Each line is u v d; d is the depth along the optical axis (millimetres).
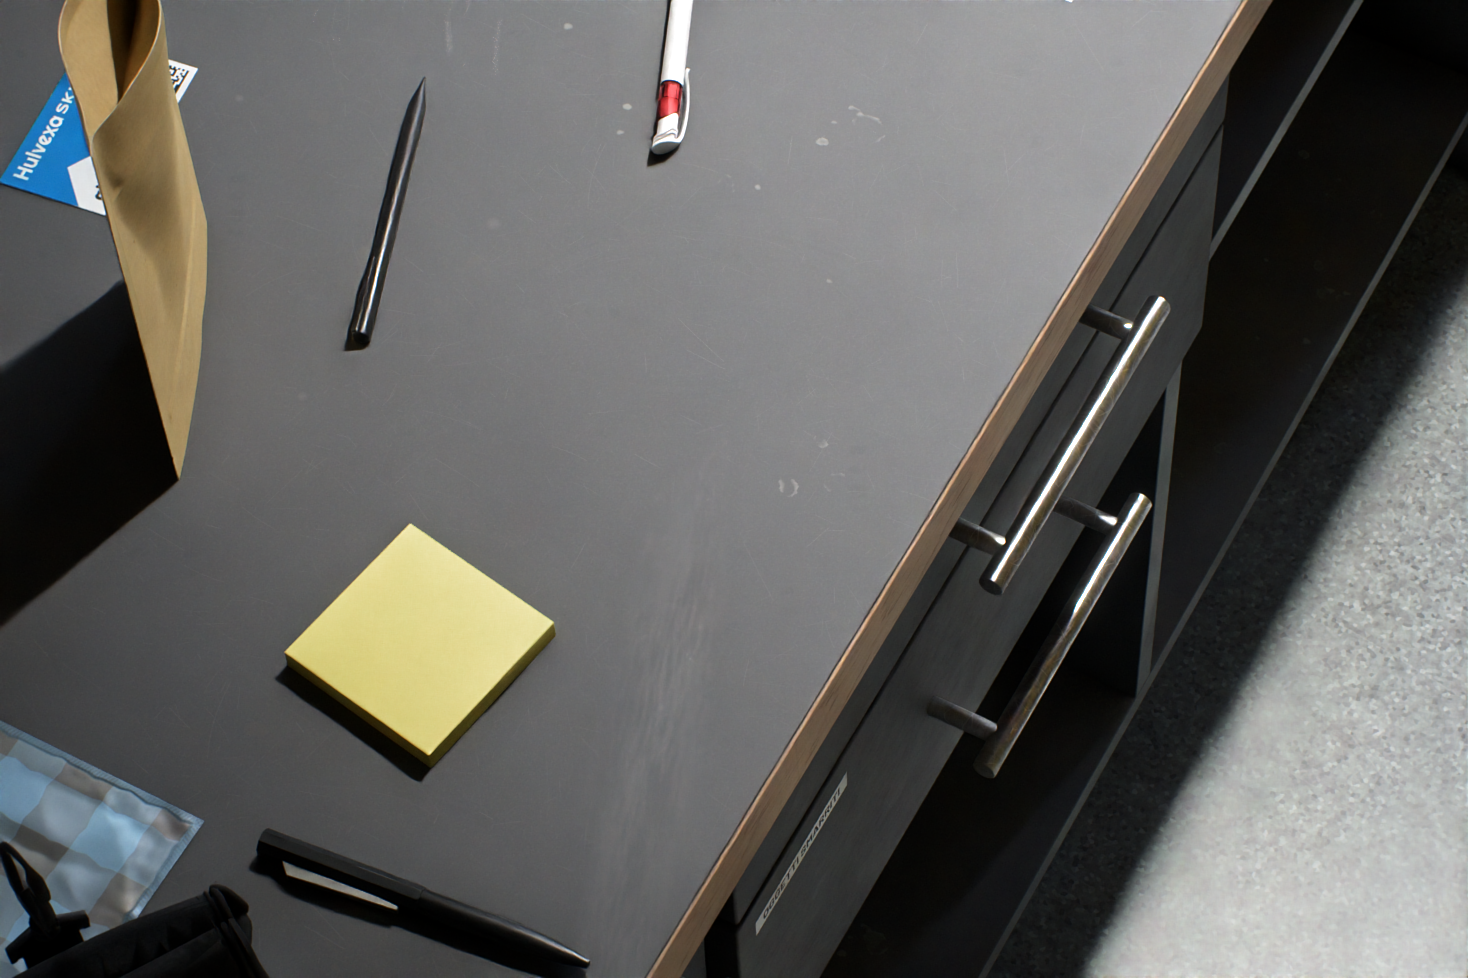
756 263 1734
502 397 1703
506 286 1733
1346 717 2601
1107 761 2498
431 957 1566
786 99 1781
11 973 1568
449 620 1634
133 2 1599
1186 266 2059
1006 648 2037
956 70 1786
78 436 1701
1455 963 2506
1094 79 1780
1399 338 2755
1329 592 2651
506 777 1606
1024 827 2455
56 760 1617
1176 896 2538
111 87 1567
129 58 1578
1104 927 2529
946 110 1774
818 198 1752
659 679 1628
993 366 1702
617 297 1728
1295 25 2302
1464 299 2770
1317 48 2293
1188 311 2106
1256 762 2586
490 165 1768
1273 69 2286
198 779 1611
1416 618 2638
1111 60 1785
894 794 1946
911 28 1799
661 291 1729
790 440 1686
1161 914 2532
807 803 1803
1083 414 1822
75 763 1616
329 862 1578
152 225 1608
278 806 1603
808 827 1822
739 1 1811
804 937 1898
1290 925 2524
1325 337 2636
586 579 1654
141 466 1691
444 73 1796
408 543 1654
